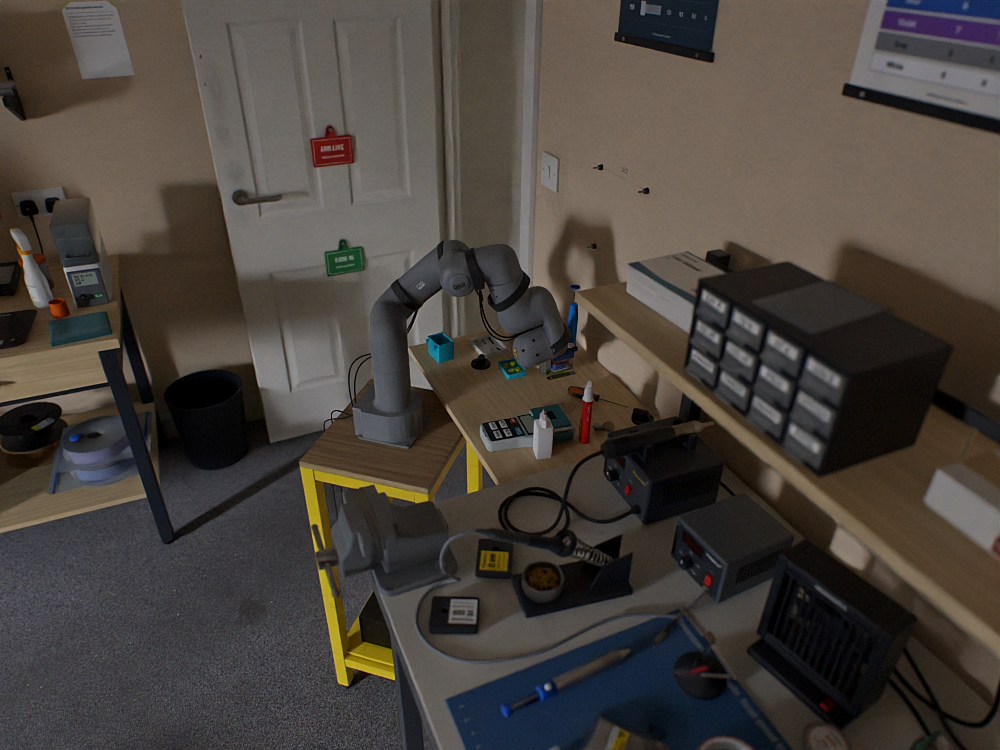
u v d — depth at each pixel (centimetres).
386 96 243.5
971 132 85.5
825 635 97.4
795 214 112.9
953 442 85.1
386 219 264.8
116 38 221.0
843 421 75.8
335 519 254.0
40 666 202.7
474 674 100.1
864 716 95.4
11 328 199.9
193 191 251.5
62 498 229.6
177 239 257.1
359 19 228.4
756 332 83.9
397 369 153.9
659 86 137.1
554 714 94.9
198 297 270.3
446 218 279.4
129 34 221.9
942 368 78.6
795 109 108.7
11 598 222.9
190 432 264.7
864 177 100.2
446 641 104.6
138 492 232.4
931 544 71.0
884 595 89.1
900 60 91.3
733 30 116.8
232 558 237.9
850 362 74.1
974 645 99.6
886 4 91.5
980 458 75.3
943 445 84.6
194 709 192.2
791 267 94.7
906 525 73.2
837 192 104.8
